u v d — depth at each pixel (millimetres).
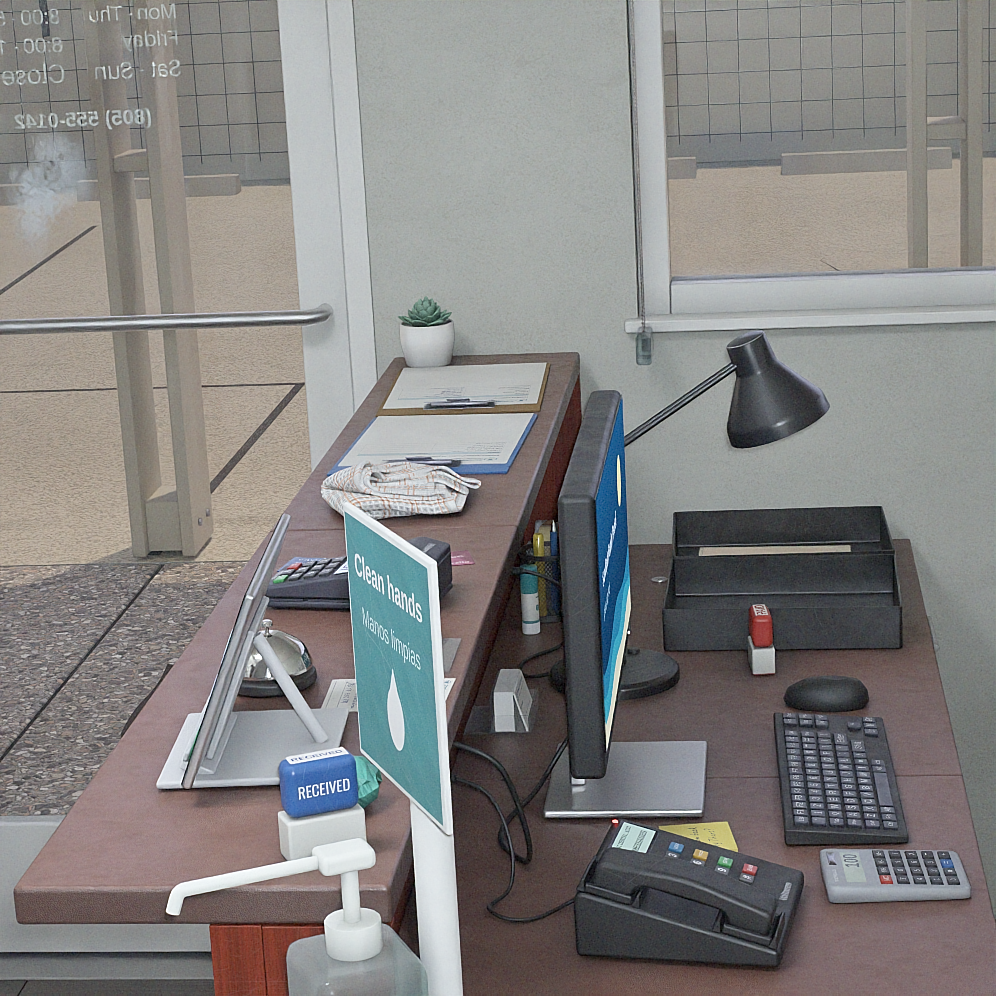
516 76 3633
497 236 3699
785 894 2421
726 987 2284
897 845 2588
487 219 3693
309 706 2186
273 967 1817
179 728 2147
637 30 3626
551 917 2456
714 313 3714
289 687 2055
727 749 2892
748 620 3233
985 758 3836
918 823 2643
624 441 3071
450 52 3633
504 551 2648
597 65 3616
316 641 2371
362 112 3670
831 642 3227
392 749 1599
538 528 3725
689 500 3776
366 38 3641
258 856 1856
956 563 3758
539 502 3762
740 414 3047
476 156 3670
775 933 2311
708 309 3725
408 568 1513
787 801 2670
